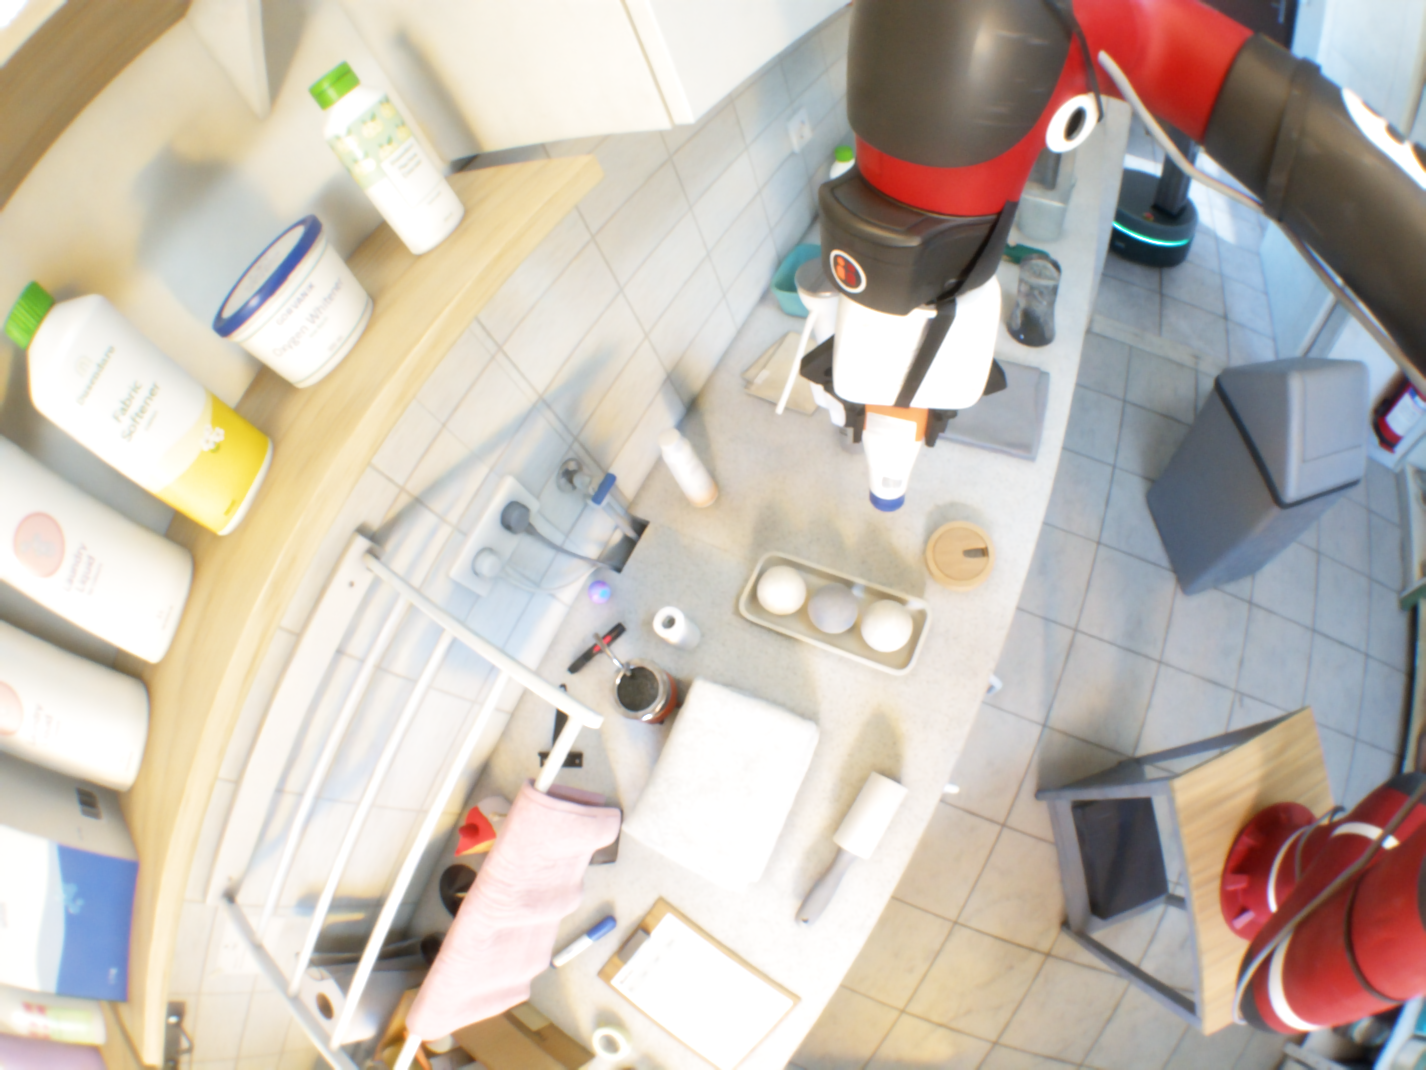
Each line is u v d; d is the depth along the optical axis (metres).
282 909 0.502
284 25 0.248
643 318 0.842
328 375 0.329
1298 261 1.406
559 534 0.845
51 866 0.127
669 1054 0.580
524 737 0.846
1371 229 0.112
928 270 0.241
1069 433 1.778
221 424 0.264
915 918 1.295
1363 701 1.060
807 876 0.664
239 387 0.378
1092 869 1.045
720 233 0.926
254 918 0.457
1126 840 1.033
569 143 0.588
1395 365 1.014
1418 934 0.066
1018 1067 0.992
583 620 0.909
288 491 0.285
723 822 0.622
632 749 0.798
